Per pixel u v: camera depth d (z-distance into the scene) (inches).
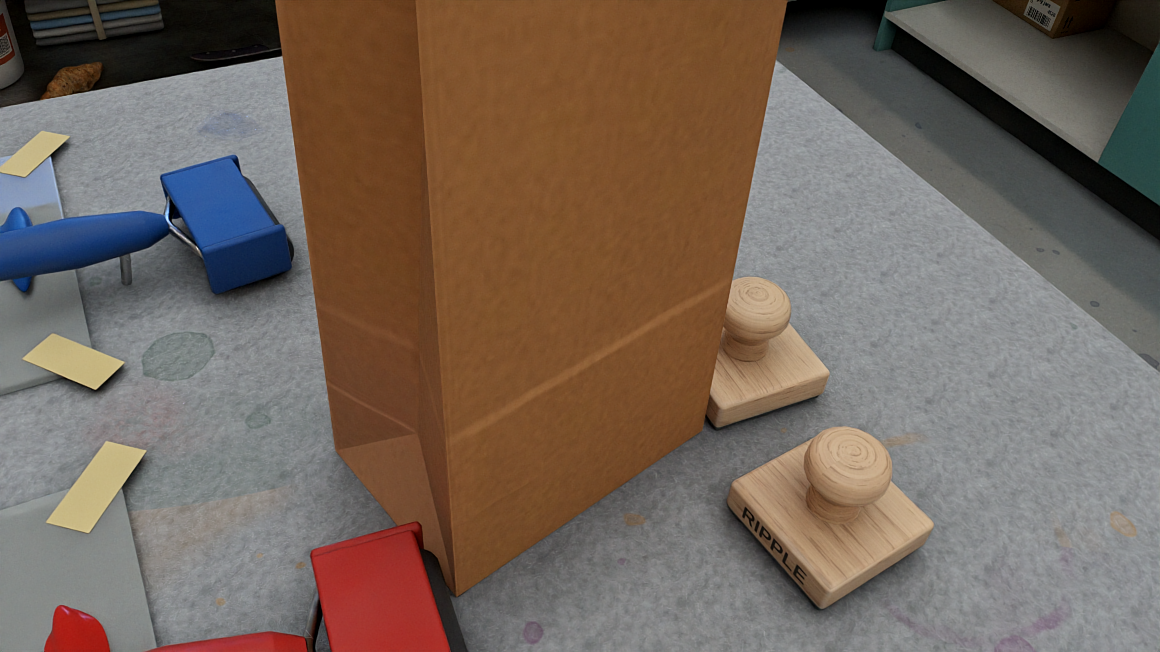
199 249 21.32
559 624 17.05
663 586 17.72
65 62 79.60
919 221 26.17
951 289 24.21
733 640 17.03
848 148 28.53
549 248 13.55
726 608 17.47
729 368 20.48
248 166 26.14
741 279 20.36
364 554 15.97
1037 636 17.43
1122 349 23.01
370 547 16.07
